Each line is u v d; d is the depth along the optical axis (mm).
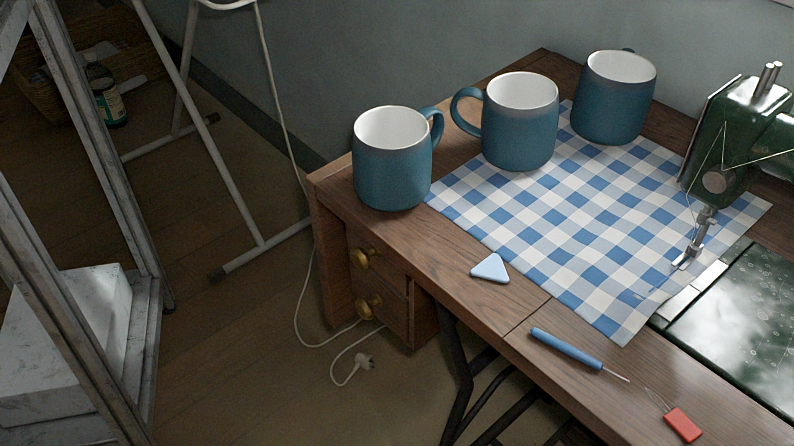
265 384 1482
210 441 1388
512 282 699
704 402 597
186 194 1935
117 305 1358
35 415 1243
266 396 1460
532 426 1401
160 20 2340
